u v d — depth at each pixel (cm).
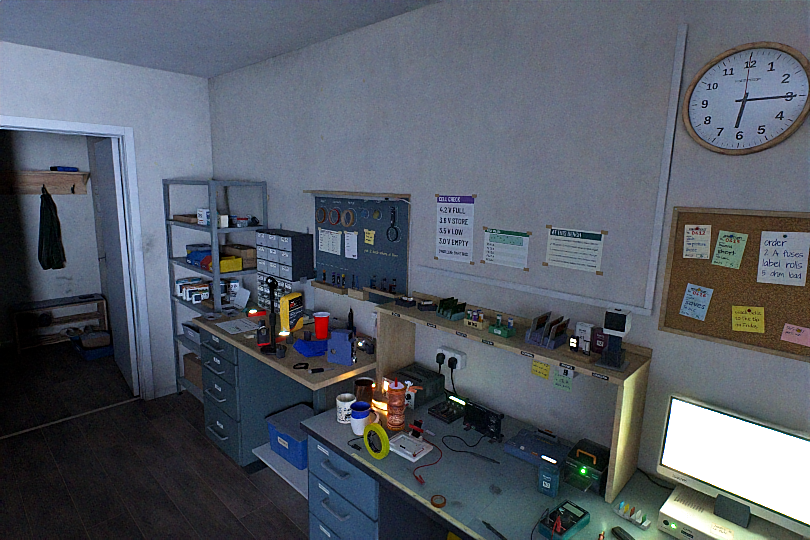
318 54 261.0
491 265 195.0
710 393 143.3
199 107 359.3
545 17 166.6
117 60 311.7
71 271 498.1
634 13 146.2
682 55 137.1
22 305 459.3
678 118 141.0
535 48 170.6
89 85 306.3
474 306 199.6
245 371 258.4
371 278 247.8
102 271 507.4
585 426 173.5
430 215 215.7
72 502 246.6
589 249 164.7
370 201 241.4
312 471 185.8
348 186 255.5
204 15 222.1
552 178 171.6
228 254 333.5
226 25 235.8
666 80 142.1
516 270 186.8
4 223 452.4
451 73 198.3
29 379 393.7
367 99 236.9
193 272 374.1
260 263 302.4
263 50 279.7
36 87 286.8
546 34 167.0
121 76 318.8
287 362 216.3
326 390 293.7
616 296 160.1
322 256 277.3
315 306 291.7
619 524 133.3
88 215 502.1
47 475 268.3
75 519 234.4
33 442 301.1
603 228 160.6
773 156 126.3
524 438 172.1
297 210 293.8
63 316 495.5
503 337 168.3
